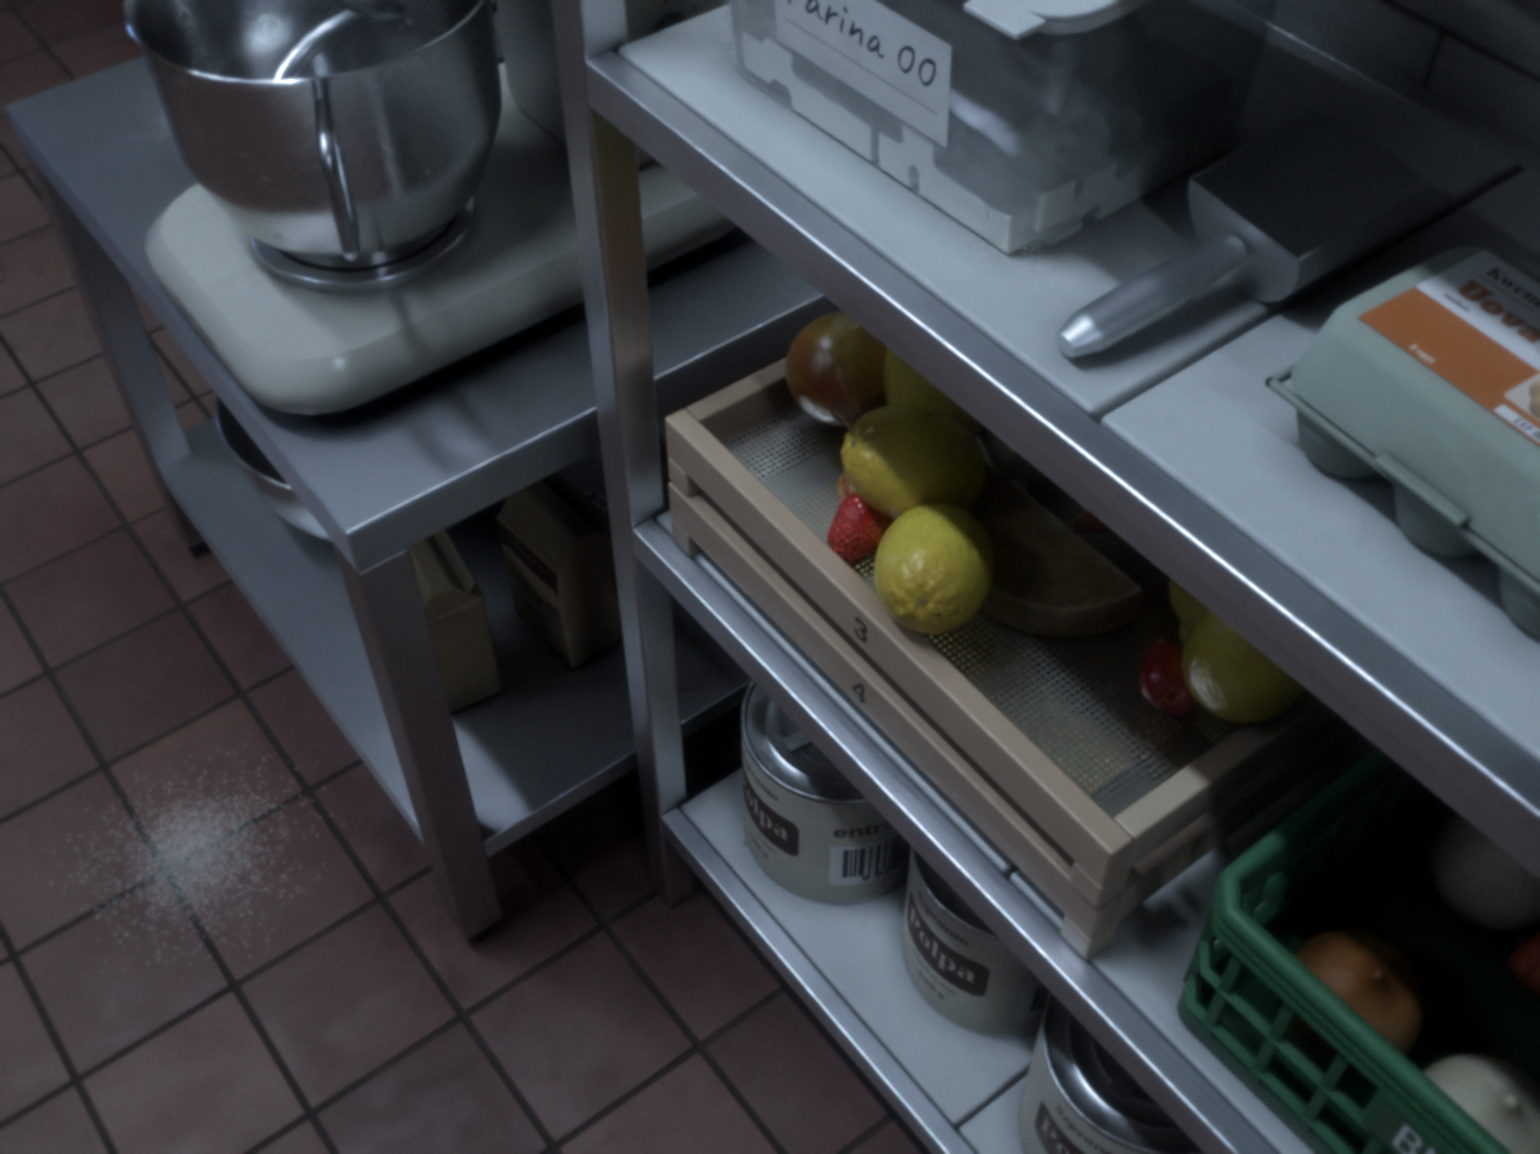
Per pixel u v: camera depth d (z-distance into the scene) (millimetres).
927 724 948
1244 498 644
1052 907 932
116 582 1792
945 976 1230
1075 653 944
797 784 1242
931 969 1242
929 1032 1267
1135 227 759
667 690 1288
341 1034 1441
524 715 1489
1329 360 614
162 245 1192
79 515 1860
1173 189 779
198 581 1792
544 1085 1409
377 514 1084
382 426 1139
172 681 1702
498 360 1184
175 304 1229
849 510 972
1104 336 685
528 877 1545
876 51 738
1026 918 930
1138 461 661
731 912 1362
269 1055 1428
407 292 1149
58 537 1838
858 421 942
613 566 1466
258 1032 1444
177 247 1186
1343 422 617
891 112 754
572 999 1462
